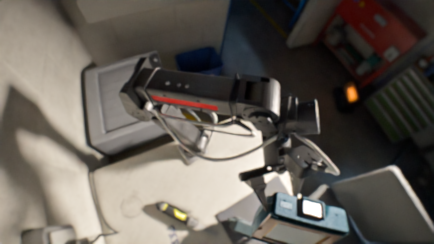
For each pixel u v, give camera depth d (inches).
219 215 21.81
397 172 23.71
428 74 48.93
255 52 82.91
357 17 66.41
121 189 21.11
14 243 6.65
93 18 26.91
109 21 35.81
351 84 71.56
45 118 15.80
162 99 12.10
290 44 88.54
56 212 12.07
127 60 33.01
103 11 27.00
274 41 90.21
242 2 105.61
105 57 42.68
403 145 70.47
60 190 14.07
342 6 70.63
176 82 11.66
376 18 59.52
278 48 87.79
